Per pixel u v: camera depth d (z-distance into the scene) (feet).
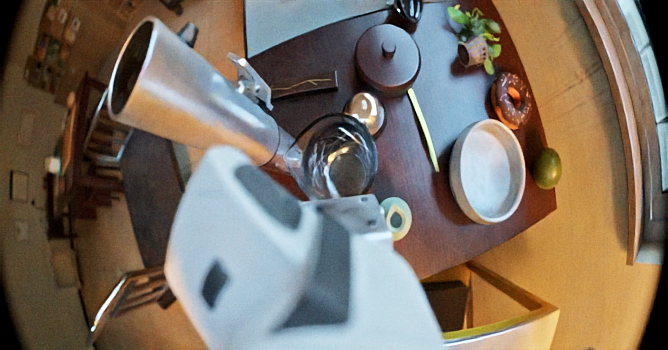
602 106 0.427
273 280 0.193
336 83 1.258
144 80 0.261
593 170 0.586
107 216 5.161
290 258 0.190
